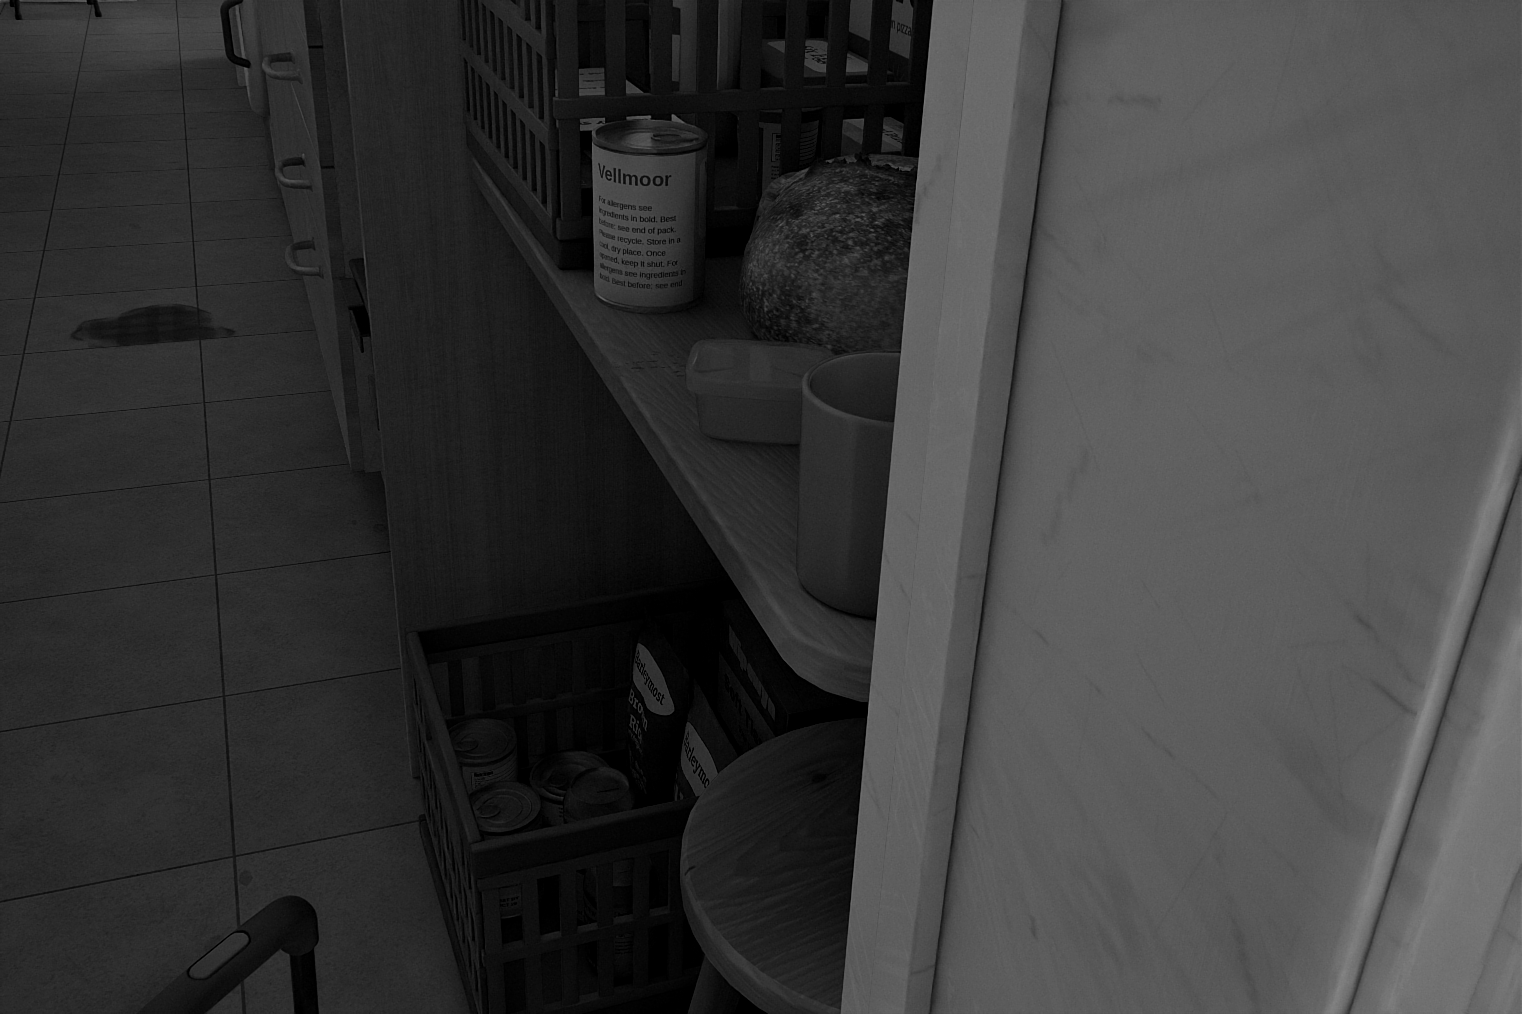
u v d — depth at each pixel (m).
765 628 0.671
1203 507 0.346
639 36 1.400
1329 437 0.302
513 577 1.625
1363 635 0.300
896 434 0.507
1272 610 0.327
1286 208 0.306
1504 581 0.272
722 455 0.787
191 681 1.852
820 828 0.977
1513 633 0.273
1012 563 0.439
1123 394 0.372
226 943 0.707
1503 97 0.252
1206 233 0.332
